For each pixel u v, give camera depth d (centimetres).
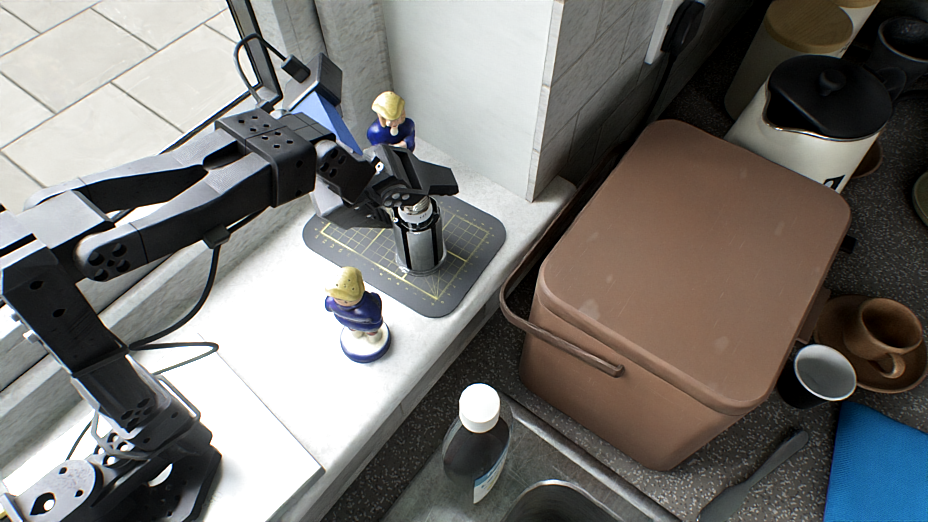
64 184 27.7
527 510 67.0
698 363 43.8
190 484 42.3
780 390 64.6
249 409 46.7
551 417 63.6
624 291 47.0
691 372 43.5
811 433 62.9
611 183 52.8
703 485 60.0
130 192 29.8
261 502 43.1
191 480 42.4
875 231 76.6
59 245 25.2
